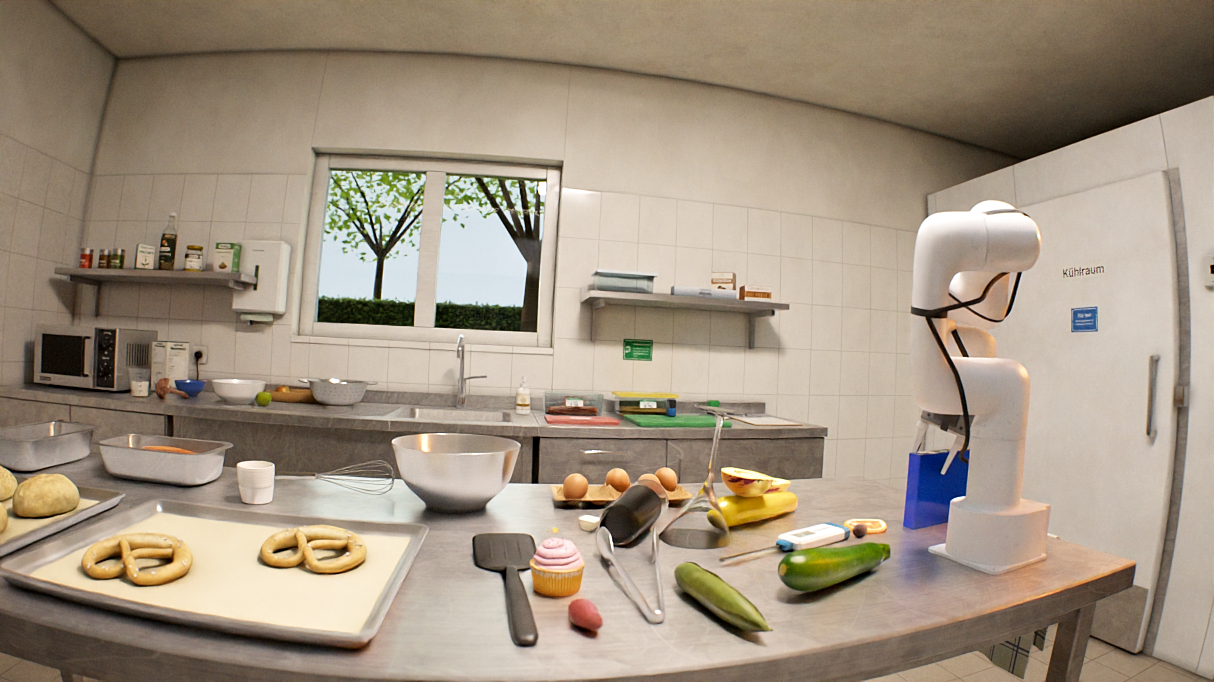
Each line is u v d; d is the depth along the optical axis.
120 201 2.338
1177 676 1.409
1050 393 2.301
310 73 2.592
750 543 0.817
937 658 0.573
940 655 0.574
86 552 0.450
